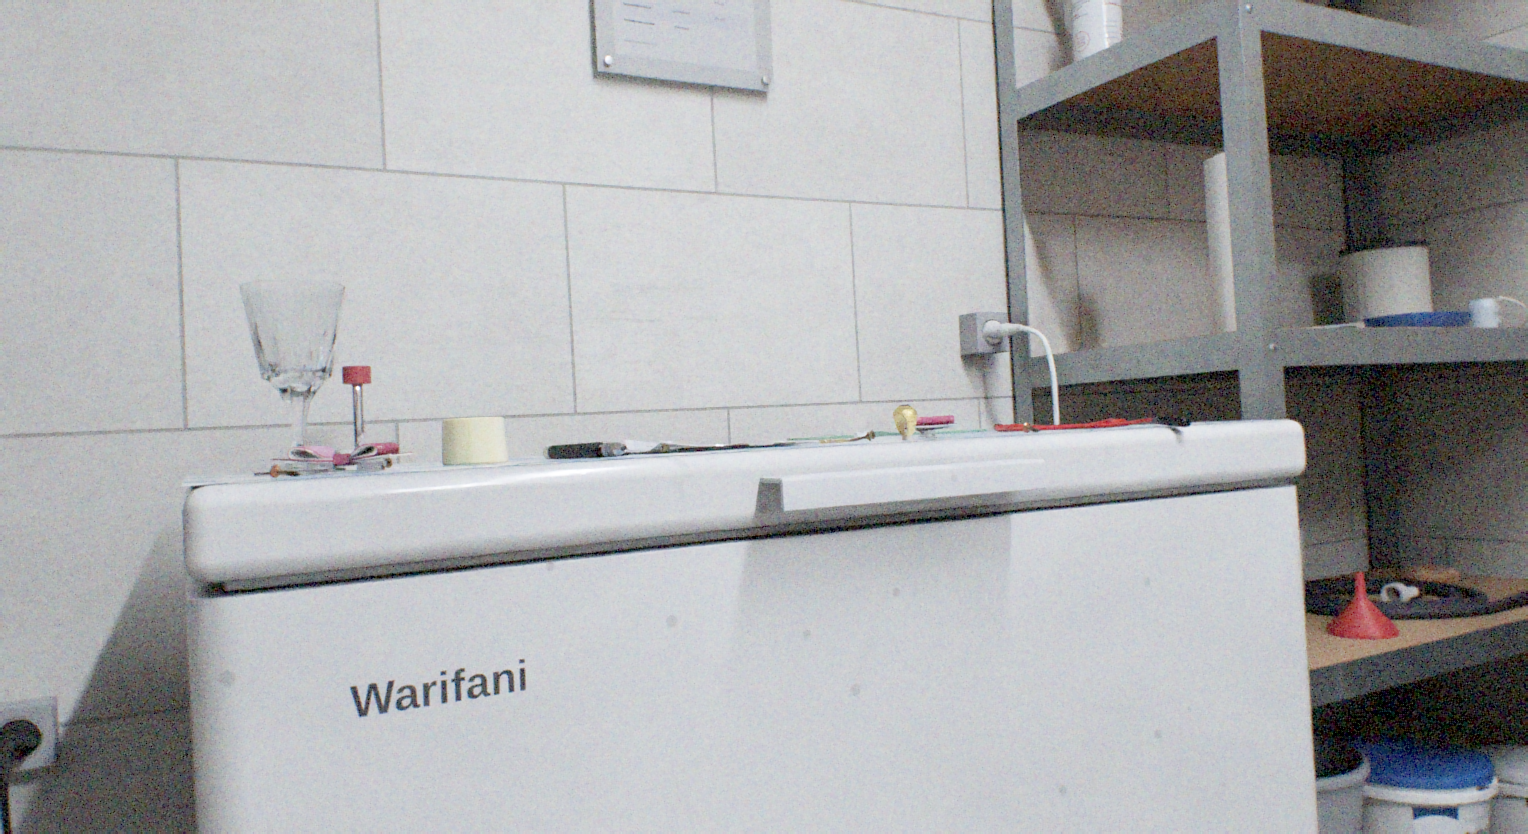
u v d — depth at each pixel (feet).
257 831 2.028
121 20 3.810
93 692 3.666
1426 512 6.672
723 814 2.466
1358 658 4.459
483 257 4.356
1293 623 3.390
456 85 4.345
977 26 5.602
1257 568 3.327
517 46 4.469
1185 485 3.213
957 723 2.781
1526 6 6.080
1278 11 4.440
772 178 4.995
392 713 2.150
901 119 5.351
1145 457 3.118
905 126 5.360
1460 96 5.965
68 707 3.630
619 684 2.368
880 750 2.669
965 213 5.506
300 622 2.081
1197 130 6.242
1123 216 6.011
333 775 2.094
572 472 2.338
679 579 2.446
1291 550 3.403
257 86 4.006
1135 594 3.089
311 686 2.084
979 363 5.499
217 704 2.023
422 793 2.168
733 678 2.496
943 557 2.790
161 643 3.768
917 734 2.722
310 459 2.402
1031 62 5.759
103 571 3.699
